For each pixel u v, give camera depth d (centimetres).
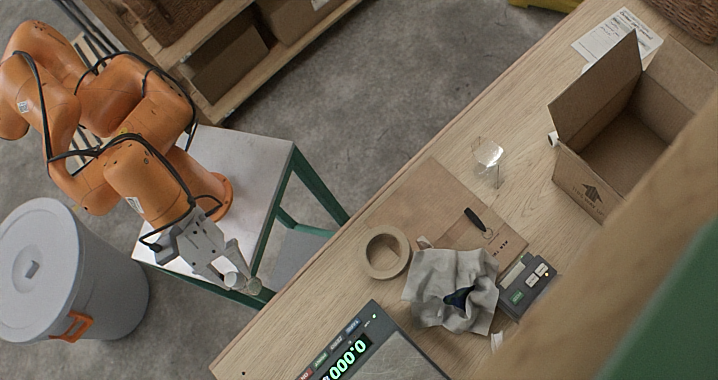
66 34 236.3
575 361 20.3
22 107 61.8
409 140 212.2
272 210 105.9
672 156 22.9
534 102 114.8
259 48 203.8
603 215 101.4
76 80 73.2
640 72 100.0
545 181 109.2
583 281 21.2
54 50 71.3
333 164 209.3
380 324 95.2
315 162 209.6
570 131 93.9
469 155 111.0
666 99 100.6
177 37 165.6
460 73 221.7
